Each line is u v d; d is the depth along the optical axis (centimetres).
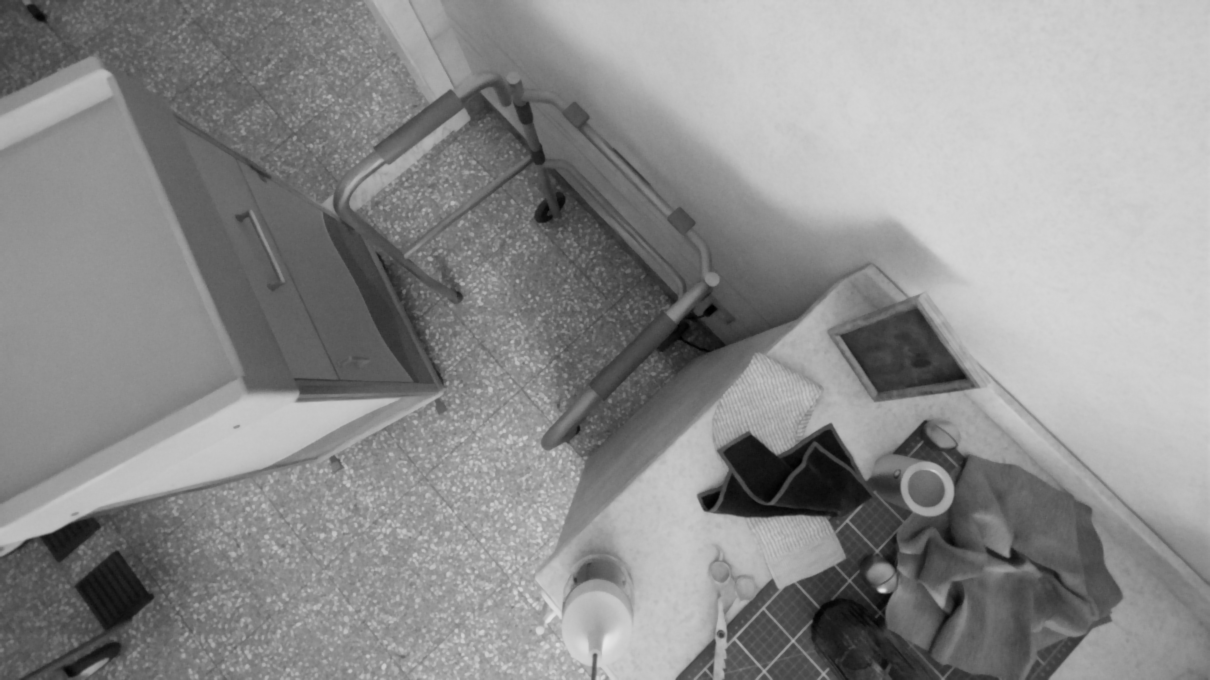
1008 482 59.3
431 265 158.6
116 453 62.6
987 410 60.8
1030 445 59.0
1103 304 39.9
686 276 127.3
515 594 143.2
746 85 54.9
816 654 57.6
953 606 57.3
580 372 152.8
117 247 71.1
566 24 78.4
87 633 143.1
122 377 68.3
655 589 59.2
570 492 147.4
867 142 47.1
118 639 142.8
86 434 67.1
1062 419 53.7
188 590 144.6
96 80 71.8
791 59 47.1
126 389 68.0
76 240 71.4
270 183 105.4
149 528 147.4
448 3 118.9
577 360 153.4
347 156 164.8
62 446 66.9
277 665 141.2
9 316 69.8
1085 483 55.9
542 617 68.9
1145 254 34.5
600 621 47.2
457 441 150.1
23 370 68.6
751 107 57.0
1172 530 52.6
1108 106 30.0
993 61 33.3
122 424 67.3
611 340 154.2
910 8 35.0
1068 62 30.0
